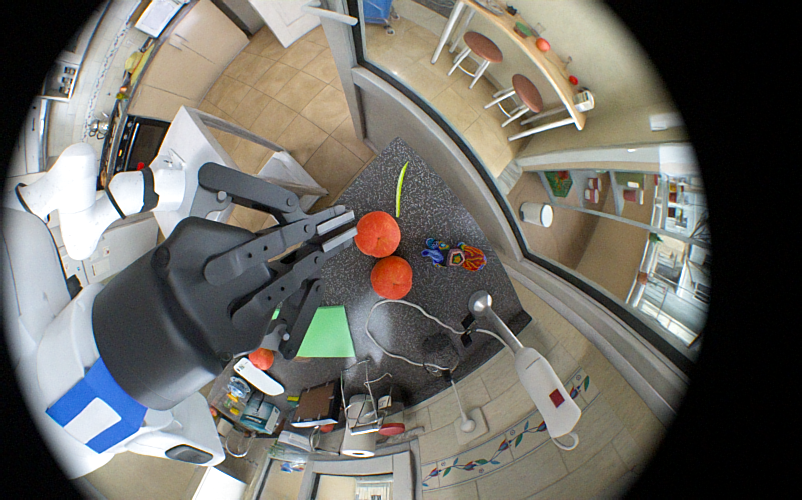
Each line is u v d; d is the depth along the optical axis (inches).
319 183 46.81
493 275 14.41
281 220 4.07
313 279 4.64
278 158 39.85
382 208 13.77
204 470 13.42
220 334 2.85
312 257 4.35
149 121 20.09
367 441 14.52
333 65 33.63
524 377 6.11
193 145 11.58
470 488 4.43
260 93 37.58
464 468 6.97
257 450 32.21
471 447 8.65
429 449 11.78
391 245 11.83
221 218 14.85
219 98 37.28
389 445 16.41
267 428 21.44
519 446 4.87
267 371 22.27
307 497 11.78
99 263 20.46
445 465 8.65
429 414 16.25
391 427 14.13
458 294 15.39
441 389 17.59
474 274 14.61
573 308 8.16
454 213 13.20
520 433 5.89
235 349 3.10
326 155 44.13
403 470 11.14
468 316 15.67
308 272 4.32
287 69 34.24
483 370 15.22
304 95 38.03
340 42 8.34
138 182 7.06
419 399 18.85
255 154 45.02
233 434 43.45
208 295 2.66
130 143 17.71
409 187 13.02
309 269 4.33
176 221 14.59
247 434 41.93
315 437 25.96
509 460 4.43
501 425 8.24
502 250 21.66
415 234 14.13
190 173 12.63
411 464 11.34
